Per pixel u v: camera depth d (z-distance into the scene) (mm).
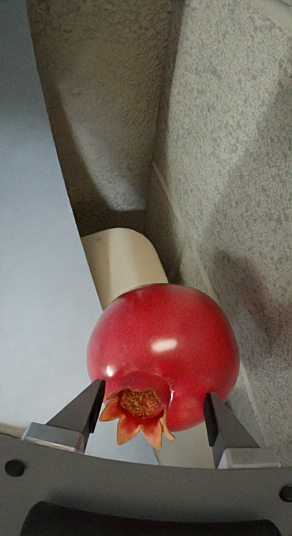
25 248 237
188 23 130
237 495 77
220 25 108
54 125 205
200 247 247
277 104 104
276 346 174
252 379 222
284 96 97
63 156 242
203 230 229
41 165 195
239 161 149
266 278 164
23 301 258
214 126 159
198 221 233
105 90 191
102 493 75
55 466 82
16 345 266
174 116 203
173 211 282
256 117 121
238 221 174
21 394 268
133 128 240
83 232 381
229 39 108
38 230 233
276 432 201
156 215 343
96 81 180
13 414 263
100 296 307
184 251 301
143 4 128
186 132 196
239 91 123
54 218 232
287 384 171
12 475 73
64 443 100
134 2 125
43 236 237
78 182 284
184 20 131
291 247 133
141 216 396
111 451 264
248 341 211
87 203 324
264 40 90
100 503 71
